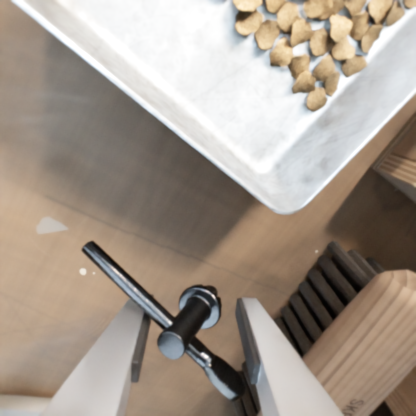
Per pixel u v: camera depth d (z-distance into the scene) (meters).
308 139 0.151
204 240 0.180
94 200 0.157
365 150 0.174
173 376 0.226
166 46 0.131
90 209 0.159
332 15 0.135
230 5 0.129
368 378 0.157
